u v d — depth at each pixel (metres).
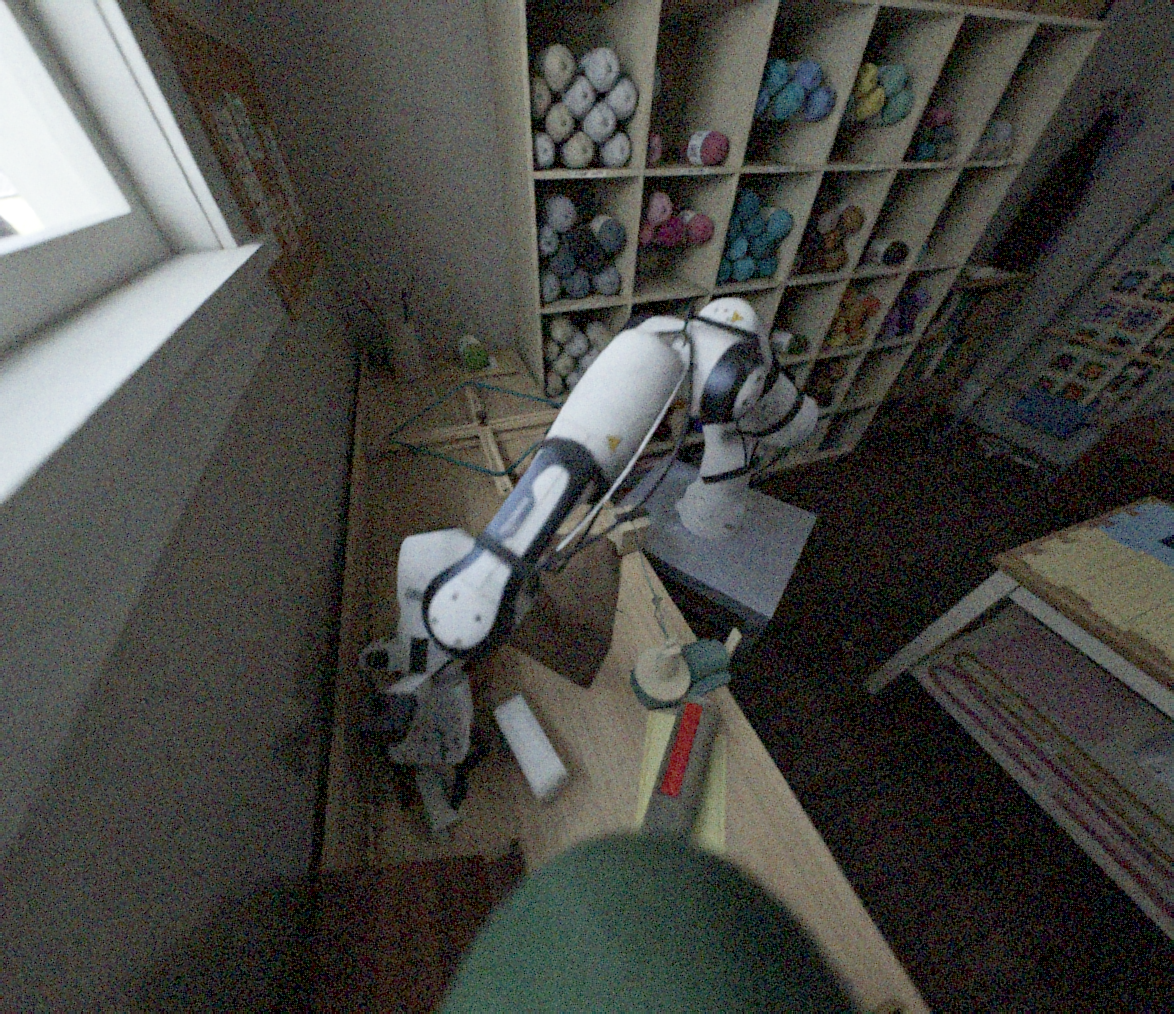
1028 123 1.520
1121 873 0.989
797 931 0.155
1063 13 1.308
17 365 0.320
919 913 1.090
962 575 1.921
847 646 1.615
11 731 0.212
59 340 0.358
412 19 1.069
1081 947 1.045
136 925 0.267
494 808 0.548
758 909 0.150
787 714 1.462
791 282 1.560
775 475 2.457
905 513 2.233
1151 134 1.994
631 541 0.847
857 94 1.249
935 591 1.855
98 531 0.288
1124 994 0.989
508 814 0.543
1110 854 1.007
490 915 0.459
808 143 1.333
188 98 0.635
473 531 0.927
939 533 2.122
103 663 0.269
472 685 0.577
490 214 1.405
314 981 0.280
